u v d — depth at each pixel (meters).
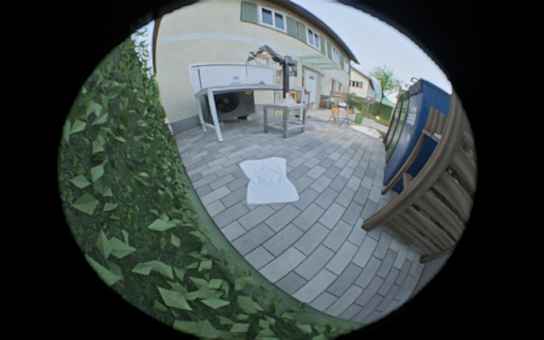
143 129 0.461
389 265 0.219
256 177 0.849
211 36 0.880
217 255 0.321
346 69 4.603
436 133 0.173
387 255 0.277
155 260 0.101
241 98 1.963
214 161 1.051
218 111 1.849
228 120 2.521
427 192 0.164
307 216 0.580
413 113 0.340
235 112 2.084
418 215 0.199
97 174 0.057
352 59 4.047
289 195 0.702
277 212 0.613
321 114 3.192
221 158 1.091
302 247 0.438
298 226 0.534
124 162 0.197
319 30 1.594
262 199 0.681
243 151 1.187
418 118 0.277
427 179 0.154
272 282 0.300
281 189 0.743
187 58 1.089
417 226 0.197
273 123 1.640
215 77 1.339
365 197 0.639
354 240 0.419
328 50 2.743
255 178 0.838
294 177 0.844
